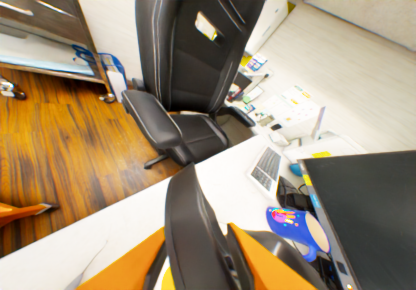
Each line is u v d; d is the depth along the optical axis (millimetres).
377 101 591
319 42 662
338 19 589
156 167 810
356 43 576
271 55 851
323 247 202
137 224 146
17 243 381
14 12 411
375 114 610
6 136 525
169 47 286
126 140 822
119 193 608
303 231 204
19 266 93
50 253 103
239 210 245
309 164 436
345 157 384
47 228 429
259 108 995
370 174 296
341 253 199
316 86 735
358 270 177
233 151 393
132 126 928
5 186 439
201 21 938
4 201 418
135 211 153
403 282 152
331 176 345
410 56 492
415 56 485
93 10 686
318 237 222
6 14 408
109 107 929
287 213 247
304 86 778
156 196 178
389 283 156
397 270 161
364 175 301
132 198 161
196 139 560
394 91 547
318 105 761
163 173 809
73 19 481
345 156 386
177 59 353
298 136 887
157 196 179
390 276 160
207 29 1066
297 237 210
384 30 489
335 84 674
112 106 951
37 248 102
